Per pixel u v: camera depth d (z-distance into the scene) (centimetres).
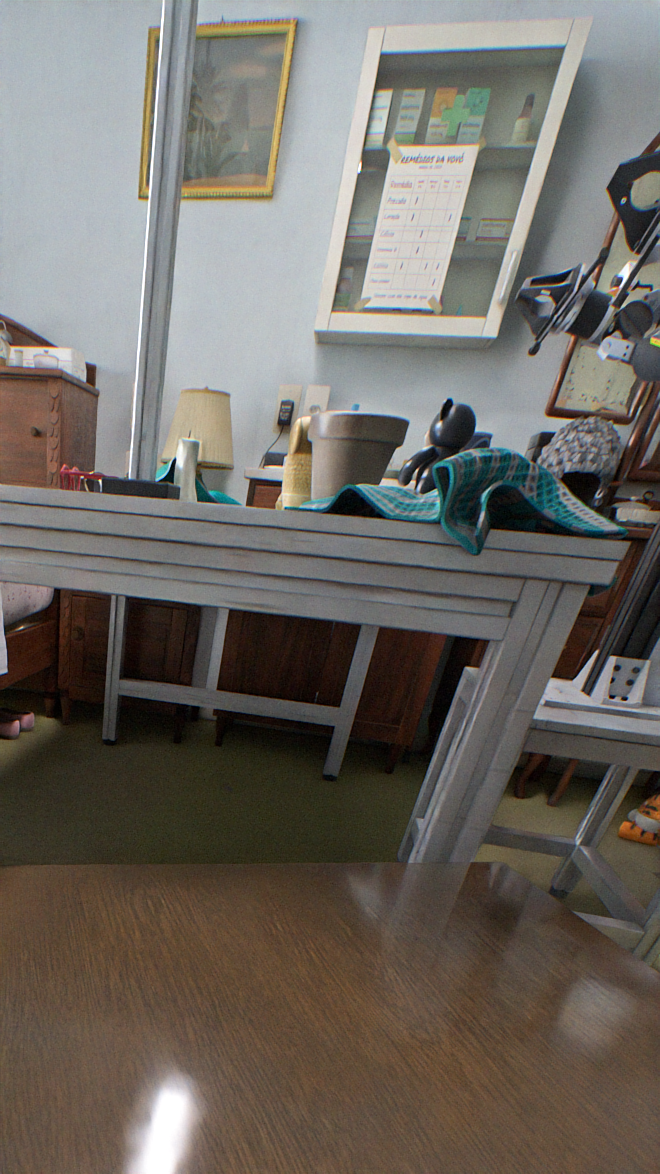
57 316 216.0
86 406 216.3
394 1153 33.1
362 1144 33.4
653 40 157.6
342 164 181.6
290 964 46.5
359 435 73.4
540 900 57.9
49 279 211.7
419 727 251.0
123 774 207.1
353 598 56.8
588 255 178.0
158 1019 40.3
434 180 168.1
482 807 62.2
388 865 61.4
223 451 204.7
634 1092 38.2
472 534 50.1
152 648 222.7
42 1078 35.5
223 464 205.6
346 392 206.2
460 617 54.7
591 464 170.8
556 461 174.3
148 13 176.9
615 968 49.4
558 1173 32.8
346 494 54.3
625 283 79.7
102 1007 40.9
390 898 56.0
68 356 206.0
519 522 50.8
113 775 205.6
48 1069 36.1
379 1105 35.8
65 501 56.8
